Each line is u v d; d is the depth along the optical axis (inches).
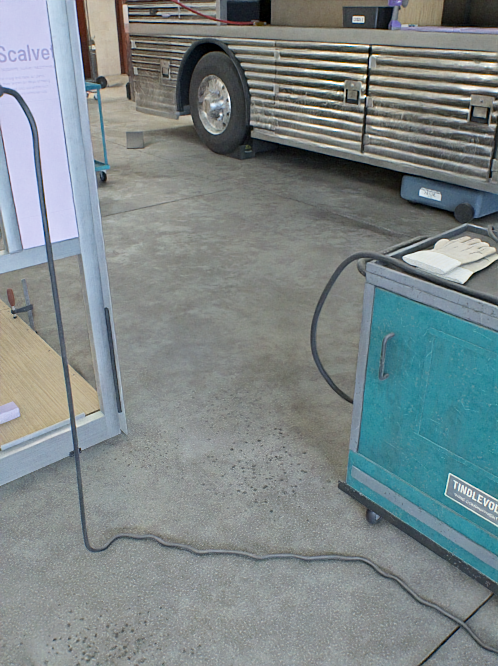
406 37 172.01
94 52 479.22
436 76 168.50
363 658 59.27
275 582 67.33
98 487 80.84
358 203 197.29
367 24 190.48
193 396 99.76
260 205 195.54
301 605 64.69
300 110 213.49
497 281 56.39
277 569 68.91
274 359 110.13
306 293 135.39
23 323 106.82
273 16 242.00
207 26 238.79
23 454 76.52
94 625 62.59
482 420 54.40
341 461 85.35
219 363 108.97
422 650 59.95
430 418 58.93
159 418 94.45
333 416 94.75
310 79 205.74
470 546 60.14
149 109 290.87
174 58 262.66
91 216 70.32
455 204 180.85
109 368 80.08
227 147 255.16
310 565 69.39
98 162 225.55
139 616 63.54
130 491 80.17
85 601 65.16
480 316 51.14
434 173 178.55
